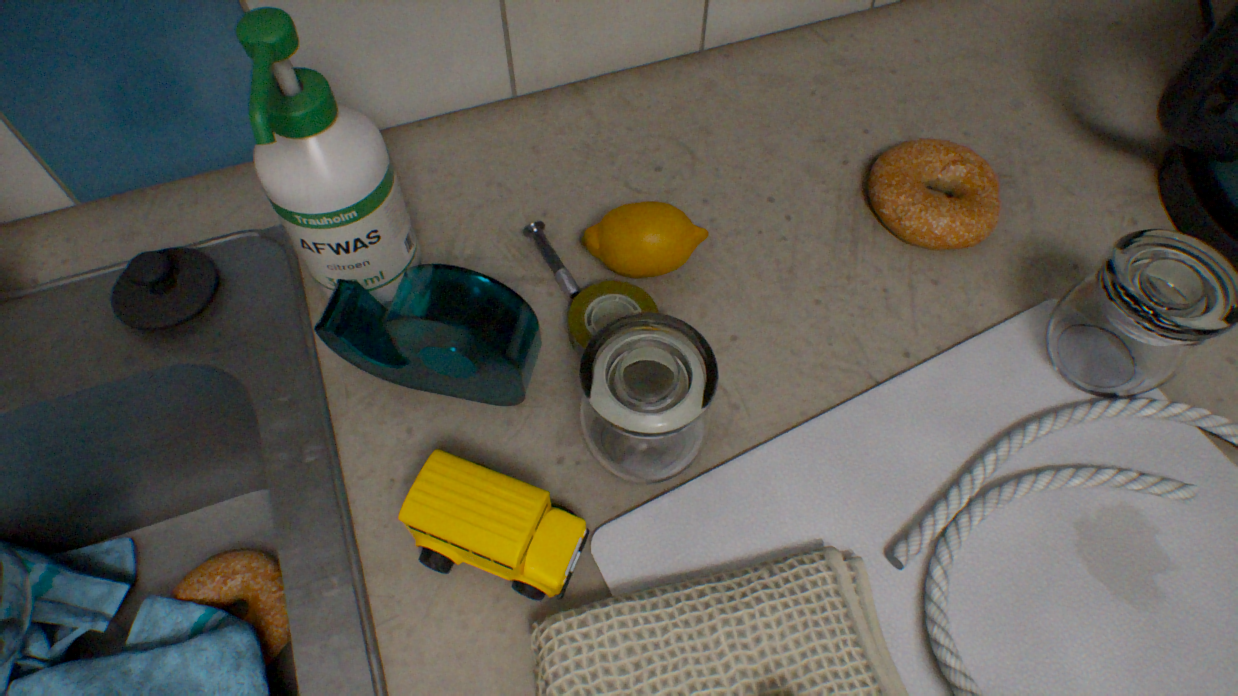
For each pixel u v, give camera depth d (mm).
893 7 639
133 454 507
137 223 515
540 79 571
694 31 586
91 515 541
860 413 439
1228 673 369
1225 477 421
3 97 445
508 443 434
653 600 366
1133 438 432
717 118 570
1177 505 412
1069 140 560
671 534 402
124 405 470
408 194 529
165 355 460
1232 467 424
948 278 495
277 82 376
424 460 428
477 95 563
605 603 367
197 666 462
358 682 367
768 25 608
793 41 616
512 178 538
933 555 391
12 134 464
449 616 385
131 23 437
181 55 462
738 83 590
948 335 473
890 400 444
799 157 550
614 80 591
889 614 382
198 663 462
